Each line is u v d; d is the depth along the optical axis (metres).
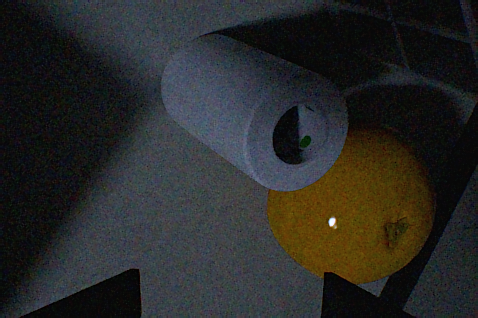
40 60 0.262
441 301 0.379
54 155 0.278
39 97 0.267
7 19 0.250
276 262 0.357
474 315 0.360
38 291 0.295
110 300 0.113
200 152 0.312
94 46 0.271
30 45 0.258
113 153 0.291
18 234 0.282
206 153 0.314
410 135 0.374
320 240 0.288
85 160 0.286
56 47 0.263
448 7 0.314
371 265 0.293
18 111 0.264
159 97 0.293
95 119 0.282
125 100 0.286
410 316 0.106
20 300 0.292
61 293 0.301
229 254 0.340
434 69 0.278
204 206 0.323
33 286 0.293
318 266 0.297
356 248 0.286
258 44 0.308
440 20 0.284
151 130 0.296
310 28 0.318
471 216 0.381
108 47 0.274
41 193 0.281
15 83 0.260
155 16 0.279
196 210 0.322
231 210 0.332
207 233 0.329
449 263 0.383
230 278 0.346
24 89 0.263
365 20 0.317
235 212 0.333
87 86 0.275
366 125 0.304
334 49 0.329
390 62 0.295
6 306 0.290
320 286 0.380
